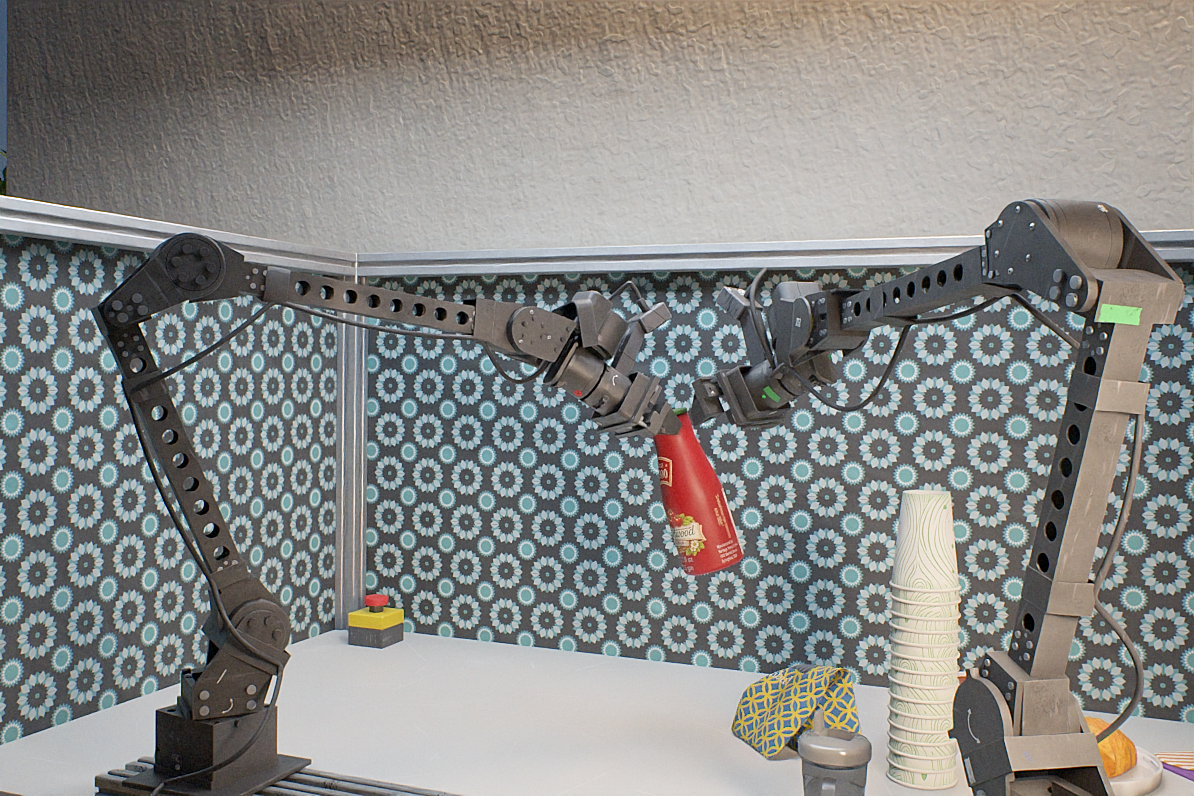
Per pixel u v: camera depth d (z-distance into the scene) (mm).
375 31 2426
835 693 1443
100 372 1575
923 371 1726
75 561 1543
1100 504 897
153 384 1202
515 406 1984
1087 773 945
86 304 1551
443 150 2373
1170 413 1601
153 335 1664
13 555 1452
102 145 2695
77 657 1549
